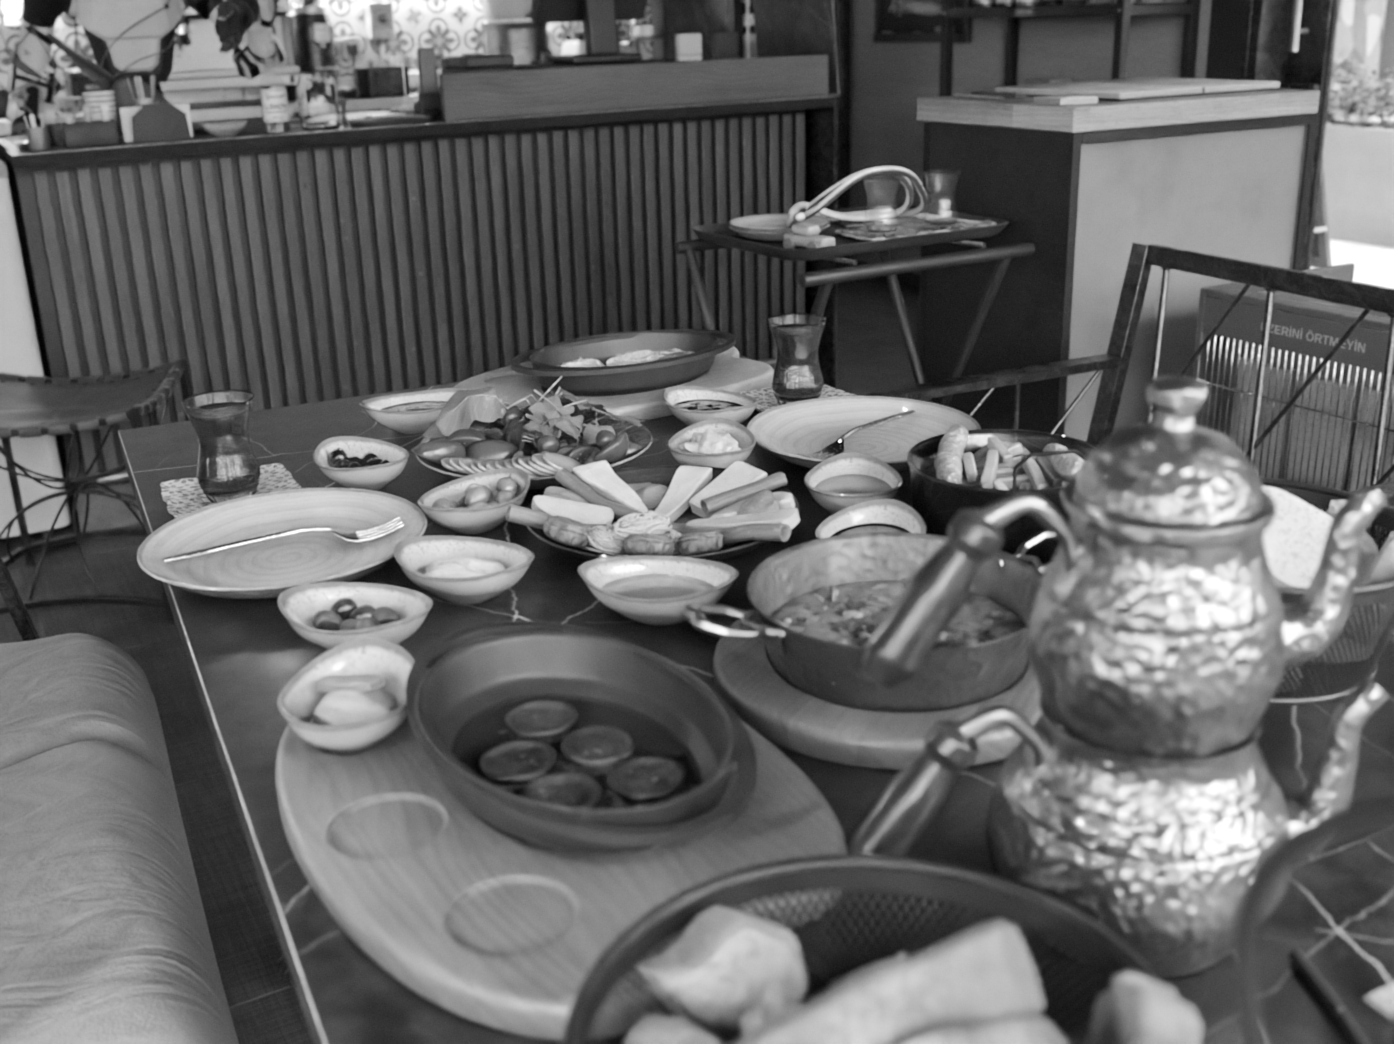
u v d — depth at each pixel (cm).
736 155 398.6
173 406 340.9
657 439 143.9
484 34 582.6
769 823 71.9
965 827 74.5
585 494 120.3
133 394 293.1
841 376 460.5
